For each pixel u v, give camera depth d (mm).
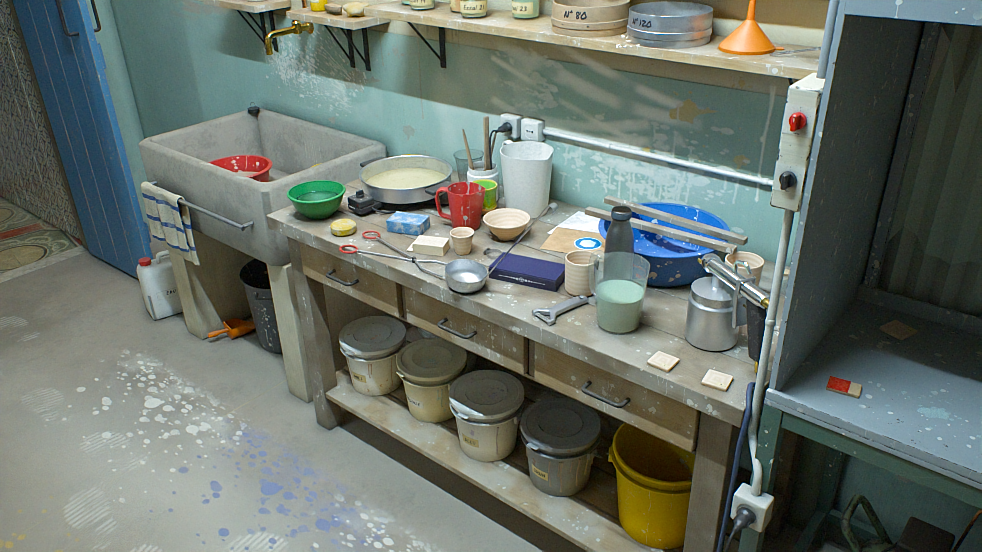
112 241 3697
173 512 2383
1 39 3737
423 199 2322
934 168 1545
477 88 2433
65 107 3446
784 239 1313
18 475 2548
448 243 2111
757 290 1508
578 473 2140
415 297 2069
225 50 3250
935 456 1254
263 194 2446
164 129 3855
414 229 2186
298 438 2667
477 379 2343
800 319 1406
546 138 2332
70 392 2934
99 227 3727
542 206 2267
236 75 3268
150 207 2850
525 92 2317
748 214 2002
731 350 1662
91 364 3093
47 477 2535
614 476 2249
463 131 2326
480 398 2262
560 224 2236
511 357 1909
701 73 1944
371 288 2185
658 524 1958
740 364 1616
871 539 1846
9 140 4202
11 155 4272
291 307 2642
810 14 1729
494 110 2422
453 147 2600
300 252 2375
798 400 1384
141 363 3082
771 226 1974
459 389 2302
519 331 1811
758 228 1999
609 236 1766
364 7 2340
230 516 2362
